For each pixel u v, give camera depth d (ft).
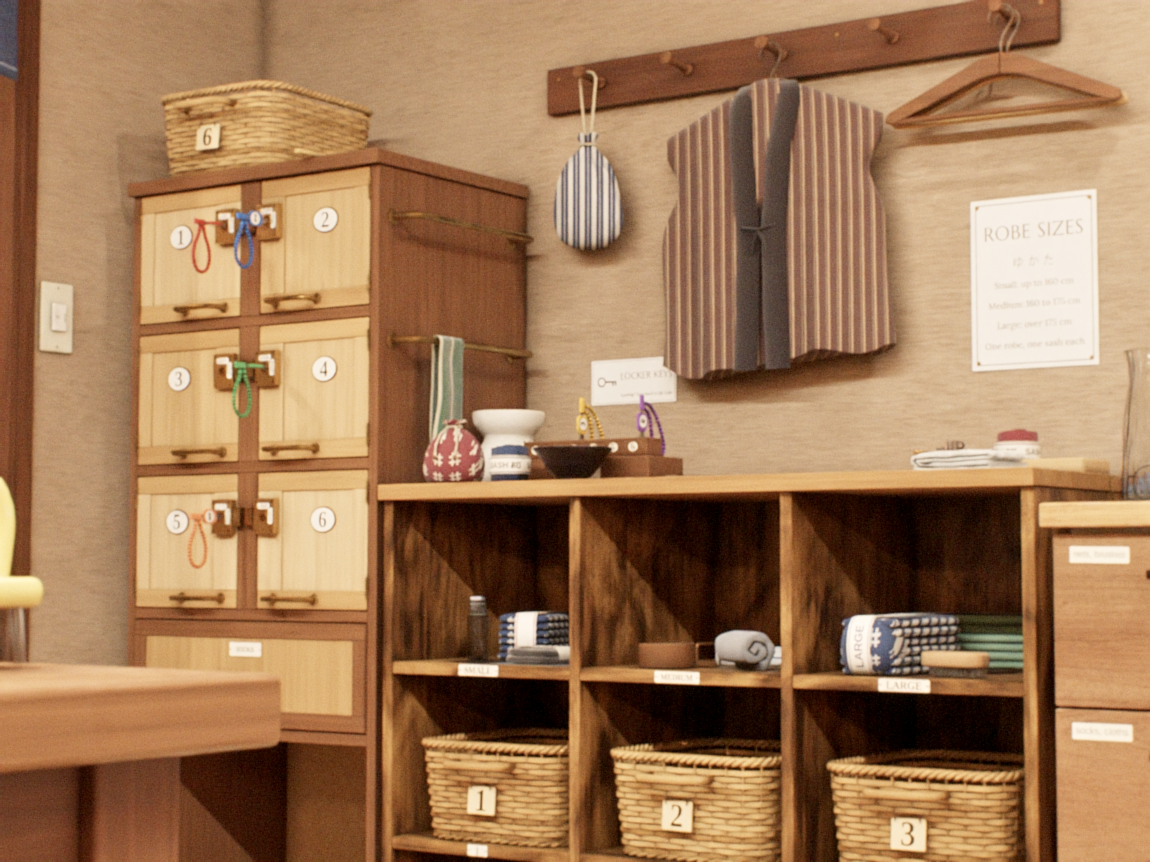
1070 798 8.531
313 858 12.815
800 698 9.637
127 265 12.480
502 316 11.993
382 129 12.918
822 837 9.758
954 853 9.149
